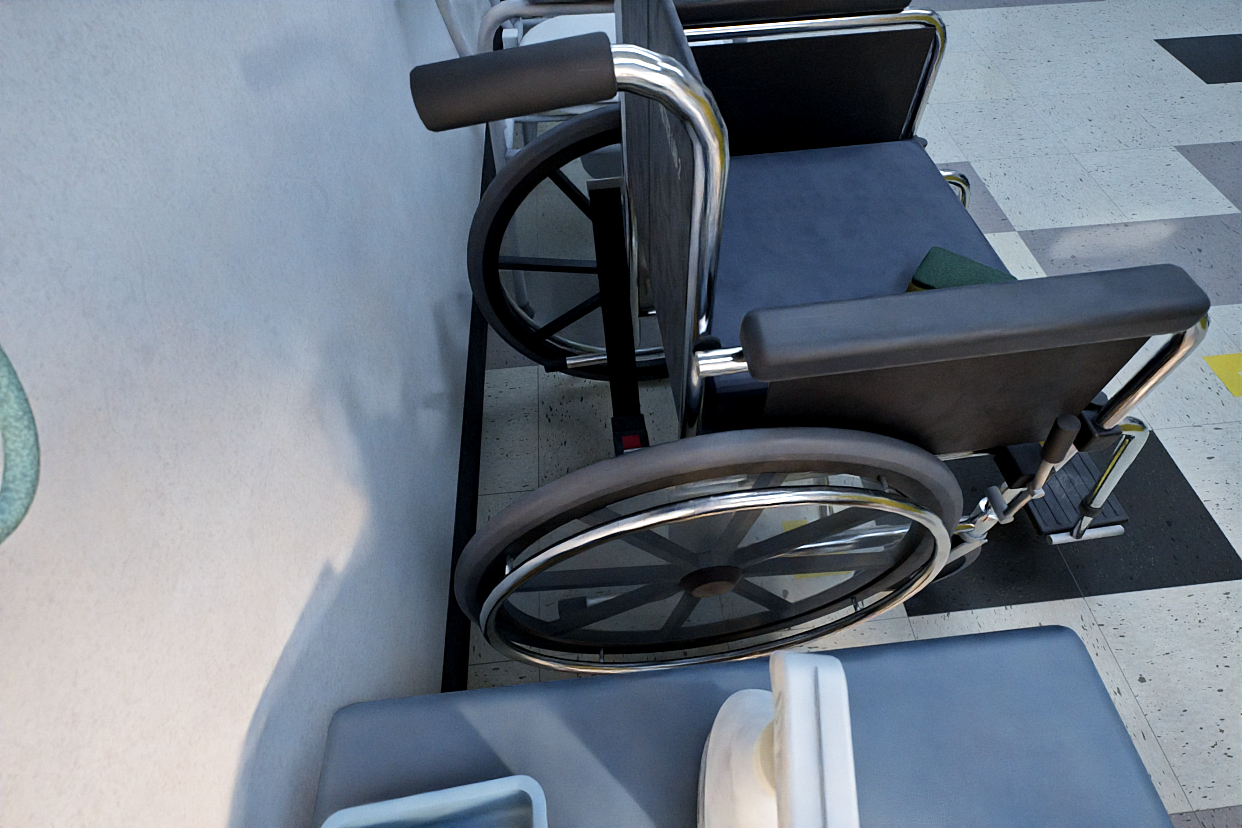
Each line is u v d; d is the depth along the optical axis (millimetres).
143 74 408
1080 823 434
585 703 483
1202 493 1186
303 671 537
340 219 702
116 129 380
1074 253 1579
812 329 441
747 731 325
